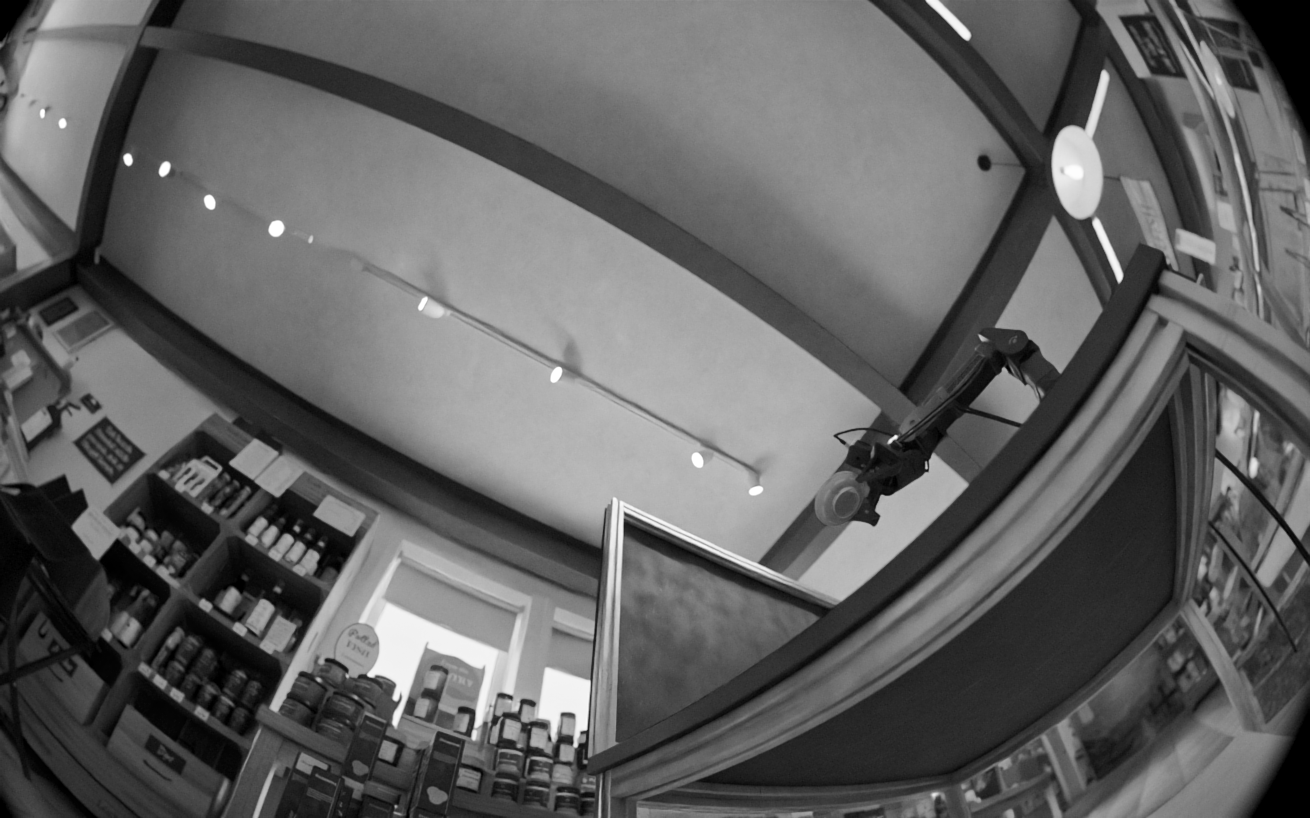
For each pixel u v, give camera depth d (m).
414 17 1.401
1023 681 0.453
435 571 2.209
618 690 0.665
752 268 2.040
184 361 1.738
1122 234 1.876
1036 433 0.236
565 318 2.101
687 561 1.065
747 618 1.011
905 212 1.922
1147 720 2.278
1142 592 0.381
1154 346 0.163
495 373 2.194
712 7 1.485
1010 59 1.453
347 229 1.829
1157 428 0.221
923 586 0.282
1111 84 1.333
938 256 2.019
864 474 0.648
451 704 1.146
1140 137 1.476
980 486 0.267
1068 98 1.451
